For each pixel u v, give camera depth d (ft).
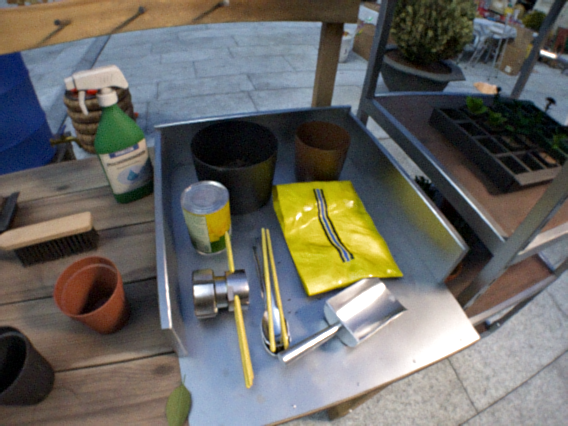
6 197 1.733
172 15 1.573
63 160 4.726
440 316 1.541
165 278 1.229
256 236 1.841
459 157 1.934
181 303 1.499
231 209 1.897
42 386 1.040
